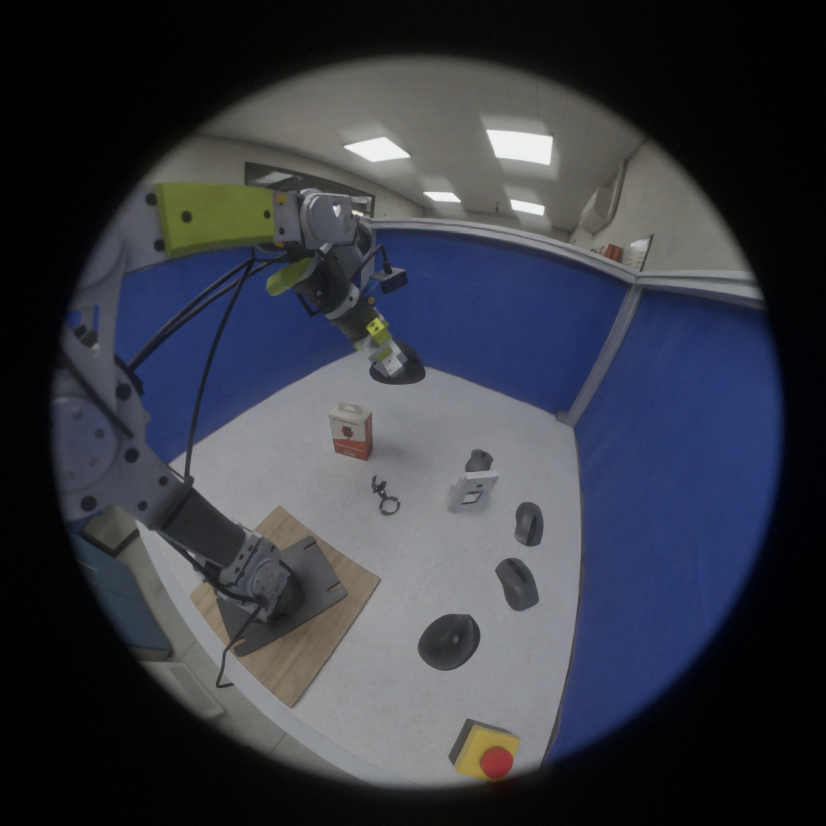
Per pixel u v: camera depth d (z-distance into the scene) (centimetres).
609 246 103.0
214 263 35.7
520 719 16.3
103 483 5.2
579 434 70.0
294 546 33.7
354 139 142.7
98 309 17.0
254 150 118.6
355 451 53.0
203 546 11.6
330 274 21.1
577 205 211.2
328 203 14.7
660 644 11.7
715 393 17.9
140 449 7.3
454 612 30.8
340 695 18.7
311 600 27.5
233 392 55.9
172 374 37.2
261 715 38.8
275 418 61.6
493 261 63.7
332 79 53.9
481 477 38.6
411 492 49.3
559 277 56.9
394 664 23.5
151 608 52.7
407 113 99.4
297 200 12.4
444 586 34.3
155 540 27.3
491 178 216.2
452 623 27.7
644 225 70.4
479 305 74.7
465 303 76.6
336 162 198.8
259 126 88.3
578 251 47.0
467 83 58.4
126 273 6.2
